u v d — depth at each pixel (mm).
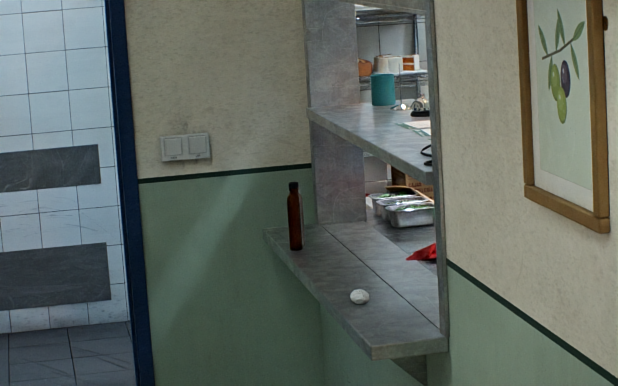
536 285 3038
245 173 5274
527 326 3117
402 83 7837
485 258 3369
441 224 3670
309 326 5403
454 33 3444
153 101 5175
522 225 3092
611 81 2549
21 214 7557
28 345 7375
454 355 3695
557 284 2913
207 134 5204
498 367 3343
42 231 7590
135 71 5147
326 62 5156
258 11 5198
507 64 3091
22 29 7421
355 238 4976
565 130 2770
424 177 3708
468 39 3342
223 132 5238
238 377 5380
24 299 7621
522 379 3180
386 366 4443
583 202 2713
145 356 5282
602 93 2574
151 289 5271
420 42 7823
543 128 2888
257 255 5327
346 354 5014
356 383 4896
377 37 7775
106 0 5118
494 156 3236
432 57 3604
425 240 4874
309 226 5225
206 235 5280
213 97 5213
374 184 7889
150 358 5287
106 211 7638
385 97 5073
